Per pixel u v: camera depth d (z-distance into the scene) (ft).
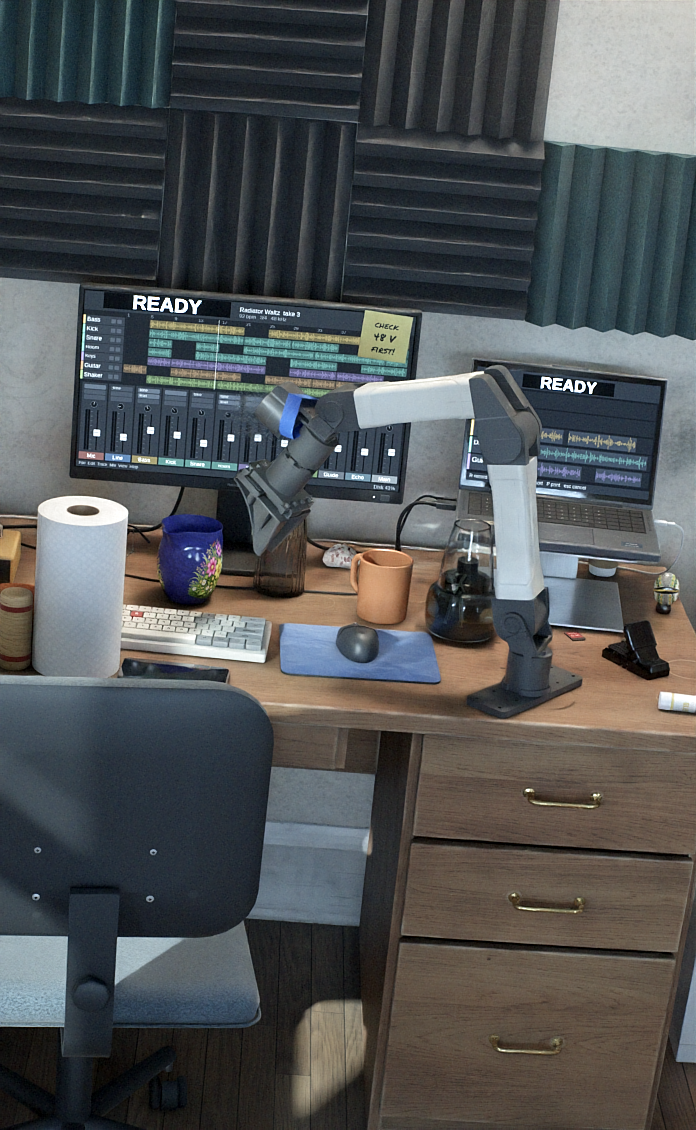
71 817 8.105
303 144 10.765
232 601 10.547
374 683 9.719
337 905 12.390
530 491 9.418
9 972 8.715
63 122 10.710
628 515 10.972
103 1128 9.602
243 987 8.814
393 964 10.004
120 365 10.760
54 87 10.649
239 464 10.948
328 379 10.795
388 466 10.958
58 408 11.372
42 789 8.030
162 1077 10.729
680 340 11.266
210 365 10.764
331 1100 10.671
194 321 10.684
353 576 10.630
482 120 10.799
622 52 10.730
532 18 10.585
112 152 10.745
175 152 10.783
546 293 11.015
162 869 8.272
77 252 11.013
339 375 10.788
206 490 11.539
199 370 10.773
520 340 11.261
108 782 8.056
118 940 9.054
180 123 10.710
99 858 8.209
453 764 9.571
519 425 9.285
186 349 10.734
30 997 8.629
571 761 9.572
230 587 10.707
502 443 9.284
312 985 11.735
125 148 10.768
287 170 10.869
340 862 12.291
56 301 11.167
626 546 10.498
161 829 8.186
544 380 11.065
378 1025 10.160
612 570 11.375
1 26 10.518
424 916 9.843
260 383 10.799
